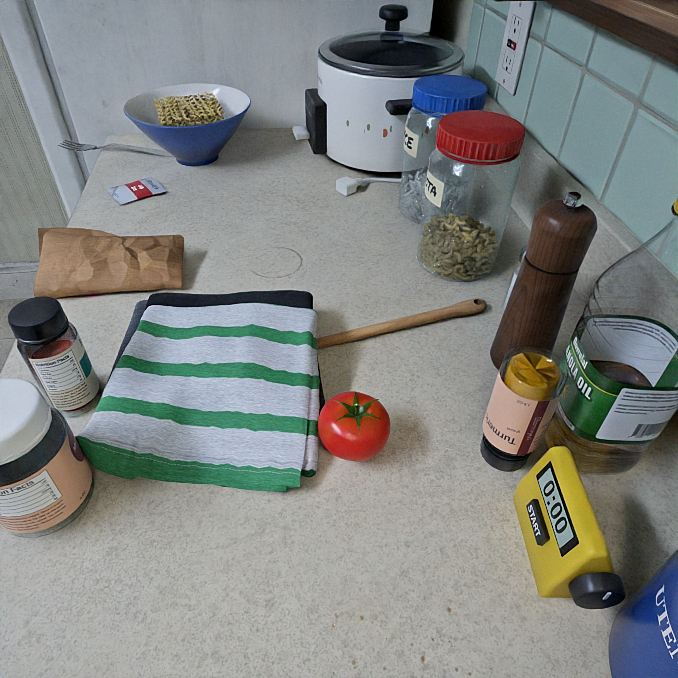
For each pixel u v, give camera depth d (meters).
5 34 0.832
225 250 0.666
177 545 0.383
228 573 0.368
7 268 1.955
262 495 0.413
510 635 0.341
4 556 0.376
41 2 0.810
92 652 0.331
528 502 0.384
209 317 0.500
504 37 0.758
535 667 0.328
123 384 0.445
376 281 0.621
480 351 0.535
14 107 1.605
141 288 0.592
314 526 0.395
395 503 0.409
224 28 0.865
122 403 0.433
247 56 0.898
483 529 0.394
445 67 0.721
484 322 0.568
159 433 0.427
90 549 0.380
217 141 0.795
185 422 0.439
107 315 0.571
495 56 0.805
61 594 0.357
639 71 0.505
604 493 0.417
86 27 0.839
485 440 0.429
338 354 0.530
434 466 0.434
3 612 0.348
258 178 0.813
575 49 0.603
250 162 0.854
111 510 0.403
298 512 0.403
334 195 0.775
